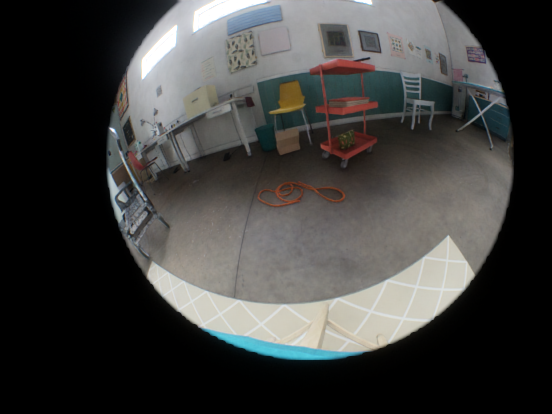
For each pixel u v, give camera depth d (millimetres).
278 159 1329
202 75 1383
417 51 1566
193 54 1134
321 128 2103
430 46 1454
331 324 117
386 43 1528
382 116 2192
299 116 2012
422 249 325
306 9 1161
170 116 1497
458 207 386
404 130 1543
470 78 1168
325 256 442
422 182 669
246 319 168
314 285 331
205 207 772
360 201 683
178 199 865
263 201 787
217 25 1000
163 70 1003
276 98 1825
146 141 1467
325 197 750
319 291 305
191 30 844
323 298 276
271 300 271
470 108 1366
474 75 973
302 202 756
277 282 347
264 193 876
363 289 276
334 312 214
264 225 627
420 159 892
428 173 720
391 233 459
